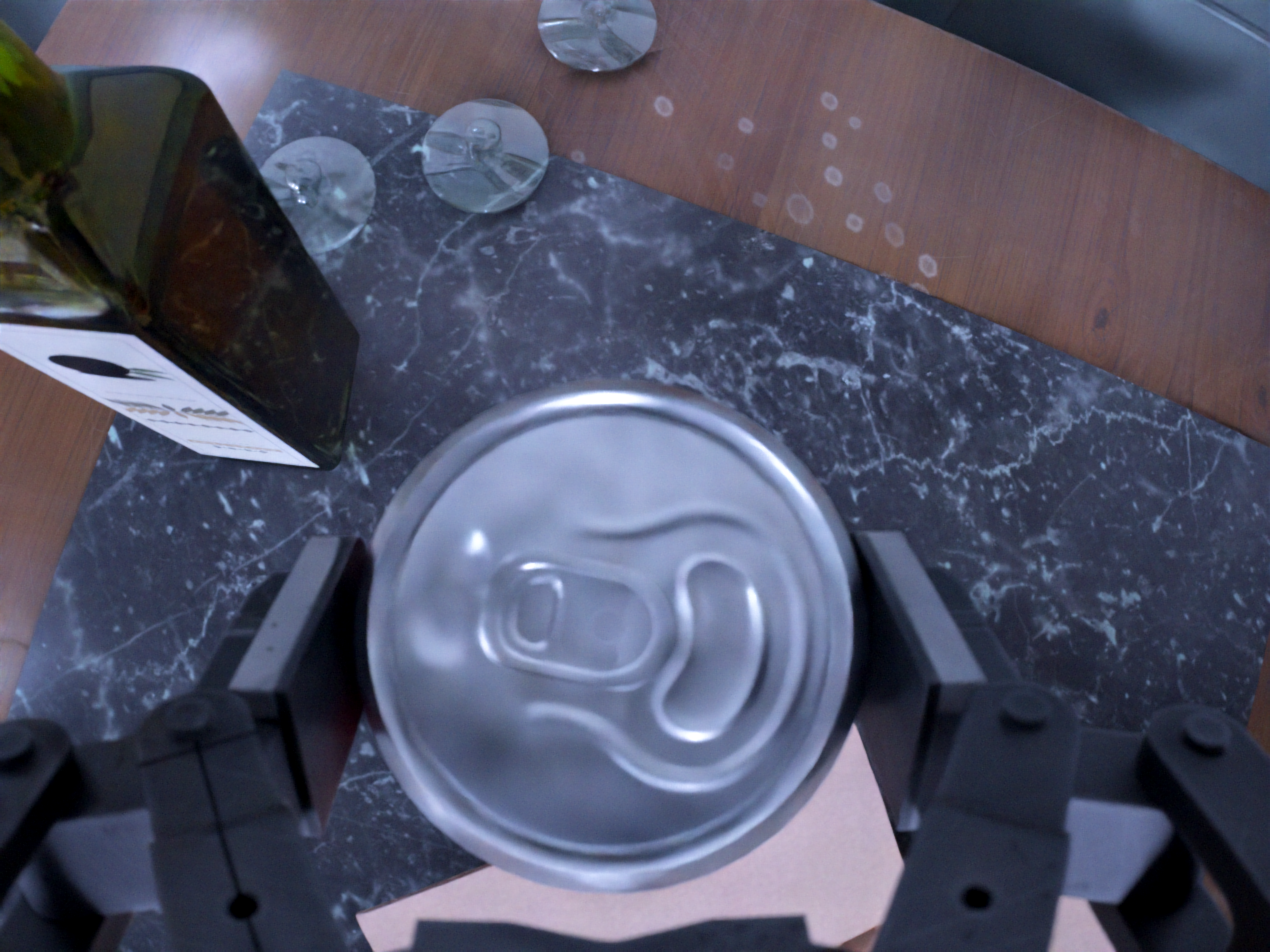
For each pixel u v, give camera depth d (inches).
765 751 4.35
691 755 4.35
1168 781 3.16
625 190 15.06
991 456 14.89
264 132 14.70
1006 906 2.42
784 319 14.94
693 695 4.41
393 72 15.12
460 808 4.34
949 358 15.09
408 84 15.10
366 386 14.19
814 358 14.88
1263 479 15.33
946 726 3.75
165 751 3.27
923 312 15.18
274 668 3.84
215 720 3.45
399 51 15.19
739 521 4.59
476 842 4.32
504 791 4.32
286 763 3.83
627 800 4.31
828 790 9.87
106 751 3.51
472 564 4.60
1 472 13.49
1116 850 3.34
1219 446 15.34
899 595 4.39
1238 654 14.77
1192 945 3.21
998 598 14.53
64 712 12.97
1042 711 3.42
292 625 4.14
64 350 7.57
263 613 4.51
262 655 3.92
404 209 14.69
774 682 4.43
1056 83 16.31
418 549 4.60
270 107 14.78
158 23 14.93
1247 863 2.68
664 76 15.52
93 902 3.30
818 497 4.72
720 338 14.79
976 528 14.68
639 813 4.30
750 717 4.39
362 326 14.33
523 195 14.89
